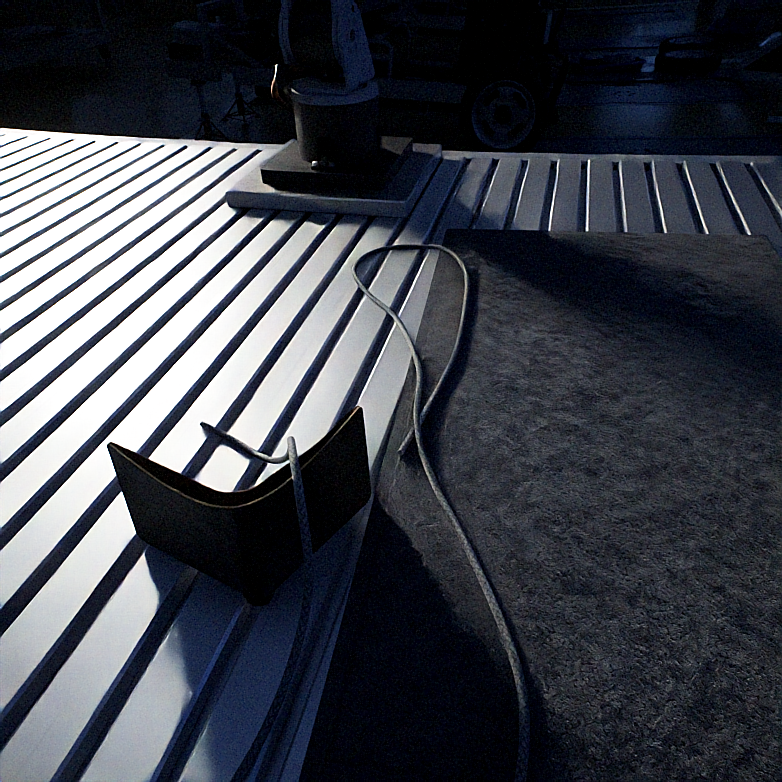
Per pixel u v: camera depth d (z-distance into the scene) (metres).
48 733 0.261
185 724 0.263
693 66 5.074
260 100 4.988
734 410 0.398
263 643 0.287
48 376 0.465
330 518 0.325
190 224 0.687
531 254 0.588
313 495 0.301
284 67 0.680
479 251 0.598
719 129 3.913
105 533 0.342
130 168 0.842
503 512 0.337
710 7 7.060
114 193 0.767
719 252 0.573
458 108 3.766
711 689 0.260
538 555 0.314
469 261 0.582
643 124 4.086
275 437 0.411
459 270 0.568
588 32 6.841
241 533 0.274
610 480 0.353
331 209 0.693
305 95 0.691
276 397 0.433
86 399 0.452
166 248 0.649
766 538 0.319
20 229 0.684
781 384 0.417
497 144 3.600
